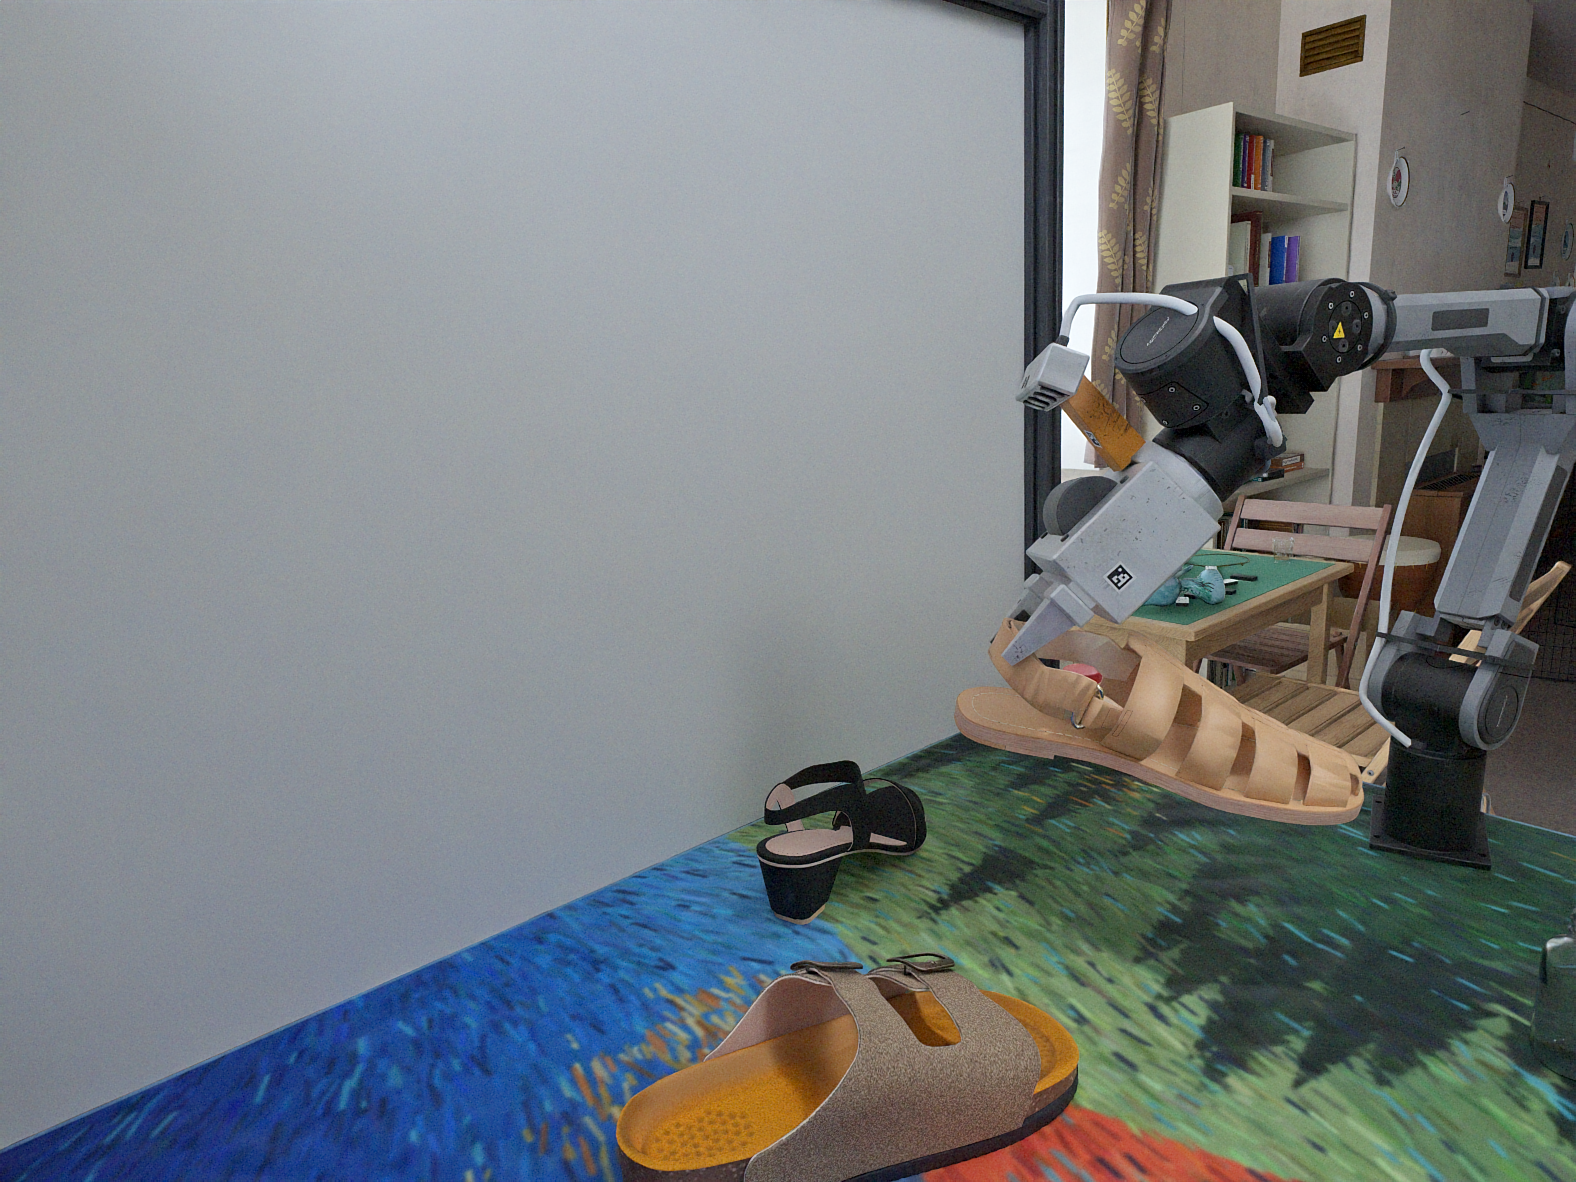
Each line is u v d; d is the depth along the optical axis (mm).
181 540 555
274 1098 566
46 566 516
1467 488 3609
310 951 635
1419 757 739
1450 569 748
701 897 755
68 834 539
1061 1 953
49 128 492
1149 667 582
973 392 995
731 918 724
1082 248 2934
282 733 605
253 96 547
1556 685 3342
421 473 639
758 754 870
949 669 1033
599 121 686
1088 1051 563
